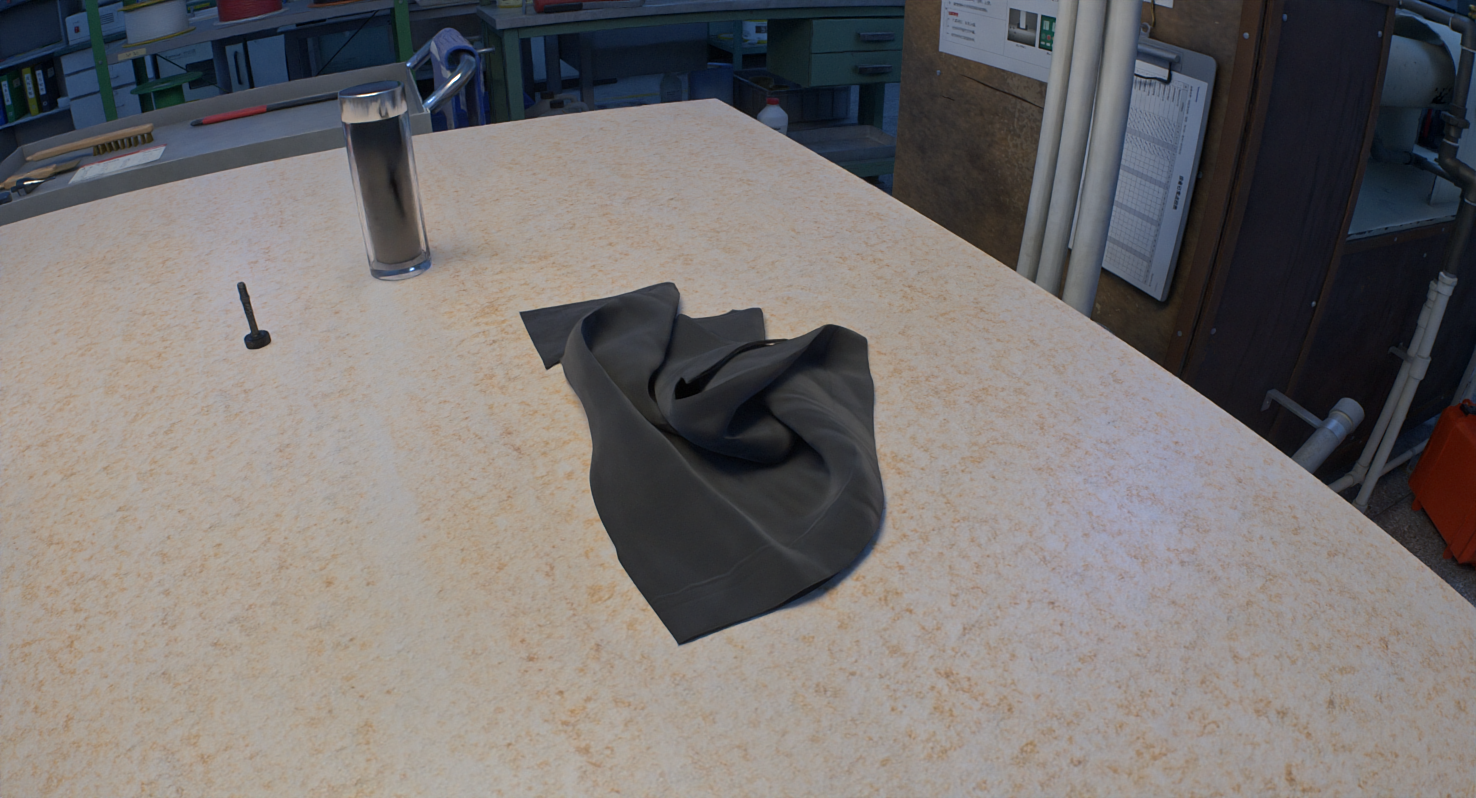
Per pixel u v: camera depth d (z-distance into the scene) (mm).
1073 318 538
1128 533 362
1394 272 1242
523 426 439
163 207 768
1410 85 1169
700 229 663
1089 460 409
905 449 420
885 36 2573
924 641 314
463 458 415
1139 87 941
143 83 2233
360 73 1355
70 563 335
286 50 2460
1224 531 359
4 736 243
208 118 1229
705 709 289
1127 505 378
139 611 314
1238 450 411
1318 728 257
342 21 2465
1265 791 238
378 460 413
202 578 335
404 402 458
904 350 503
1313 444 1033
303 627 316
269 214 726
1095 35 695
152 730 262
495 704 289
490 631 320
